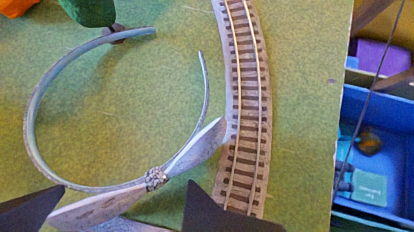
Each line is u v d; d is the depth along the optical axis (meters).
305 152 0.159
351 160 0.862
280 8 0.193
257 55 0.172
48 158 0.148
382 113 0.778
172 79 0.169
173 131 0.158
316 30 0.188
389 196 0.848
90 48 0.165
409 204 0.825
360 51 0.956
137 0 0.187
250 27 0.180
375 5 0.401
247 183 0.147
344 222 0.813
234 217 0.076
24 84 0.161
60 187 0.114
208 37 0.181
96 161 0.149
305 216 0.147
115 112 0.159
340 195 0.838
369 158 0.884
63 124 0.155
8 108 0.156
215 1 0.187
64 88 0.162
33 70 0.164
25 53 0.168
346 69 0.681
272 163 0.155
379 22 0.907
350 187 0.793
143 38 0.177
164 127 0.158
